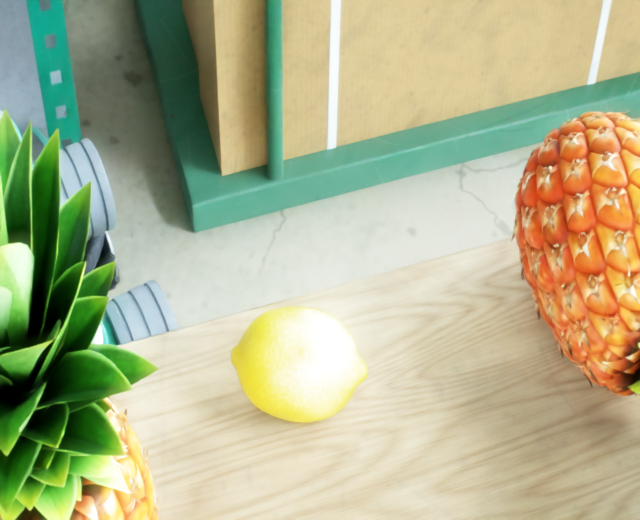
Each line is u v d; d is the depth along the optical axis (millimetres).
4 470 539
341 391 726
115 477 594
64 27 1510
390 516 724
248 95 1723
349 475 737
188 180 1805
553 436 753
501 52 1816
